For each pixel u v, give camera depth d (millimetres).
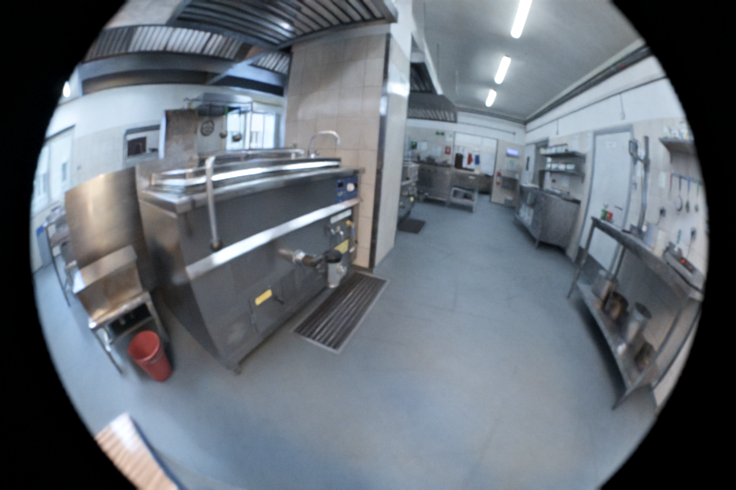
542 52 1657
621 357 553
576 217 2433
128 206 826
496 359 1074
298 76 1688
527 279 2005
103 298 482
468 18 1612
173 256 605
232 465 400
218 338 708
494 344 1197
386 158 1767
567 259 2579
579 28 653
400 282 1902
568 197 2470
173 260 618
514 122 5540
